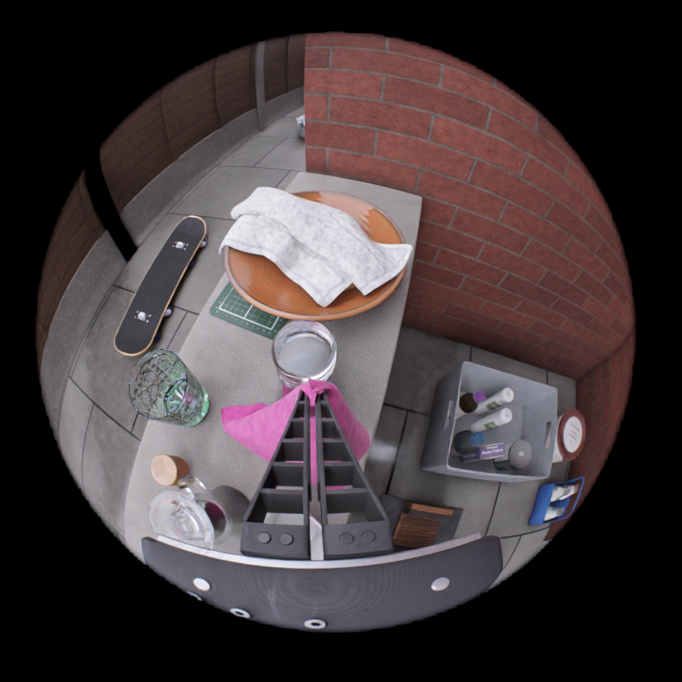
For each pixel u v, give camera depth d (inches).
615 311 22.41
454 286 33.16
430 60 11.00
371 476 33.43
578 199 15.47
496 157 17.36
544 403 31.84
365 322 16.96
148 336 39.11
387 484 32.91
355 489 3.64
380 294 14.54
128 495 10.79
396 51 11.14
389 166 22.34
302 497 3.59
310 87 16.67
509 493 31.26
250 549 2.59
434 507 28.15
